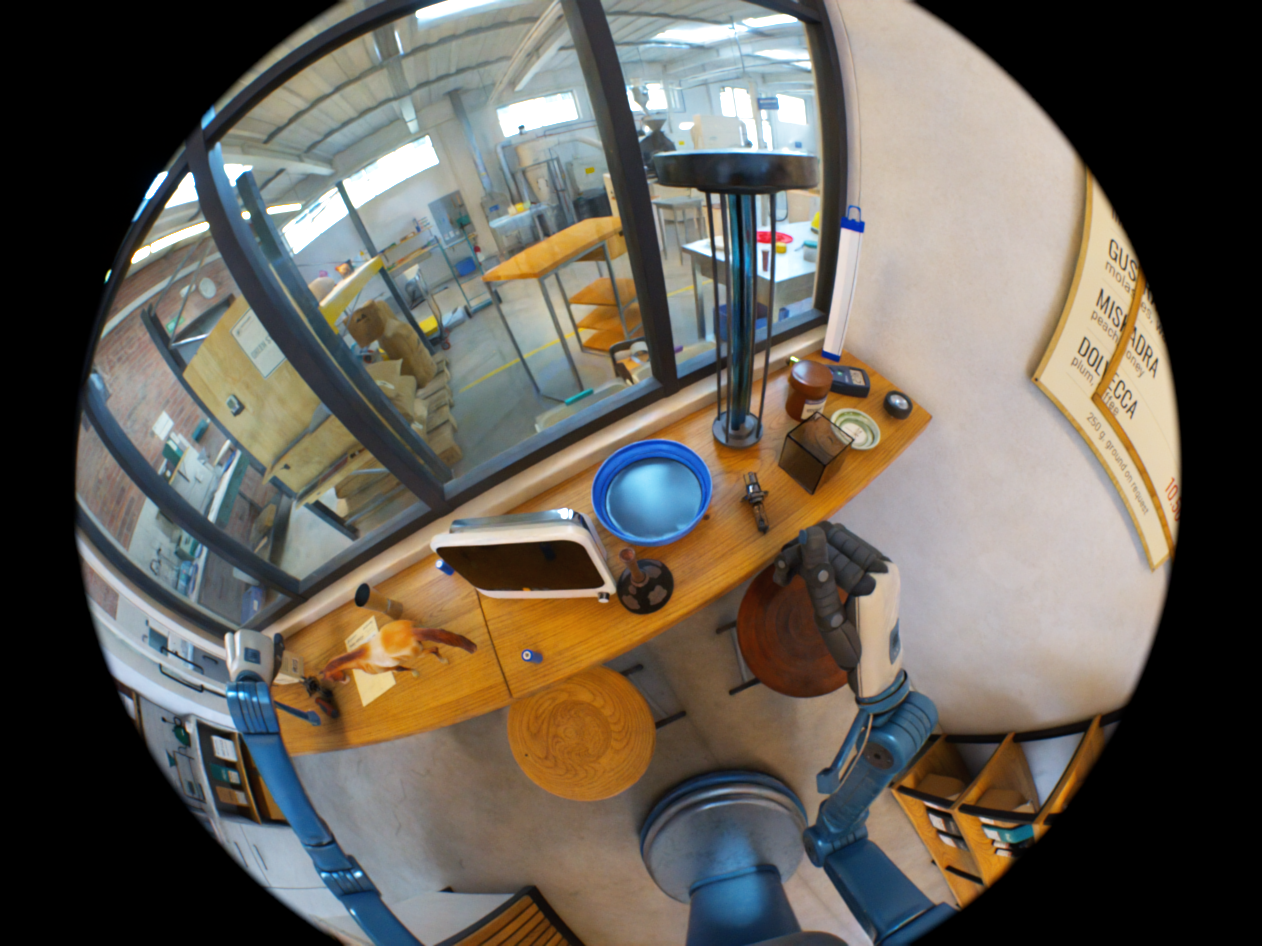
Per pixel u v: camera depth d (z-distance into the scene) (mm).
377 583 521
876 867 140
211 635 333
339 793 834
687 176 206
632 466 565
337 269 1669
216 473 1608
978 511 468
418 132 3036
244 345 806
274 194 1982
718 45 2317
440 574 513
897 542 774
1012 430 335
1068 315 131
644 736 531
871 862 158
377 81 1112
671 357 544
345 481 1911
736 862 511
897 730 198
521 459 551
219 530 302
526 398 2429
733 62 3166
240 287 154
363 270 1694
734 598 1342
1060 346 170
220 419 880
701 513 455
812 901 362
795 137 5568
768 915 217
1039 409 260
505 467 546
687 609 415
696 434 583
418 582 511
